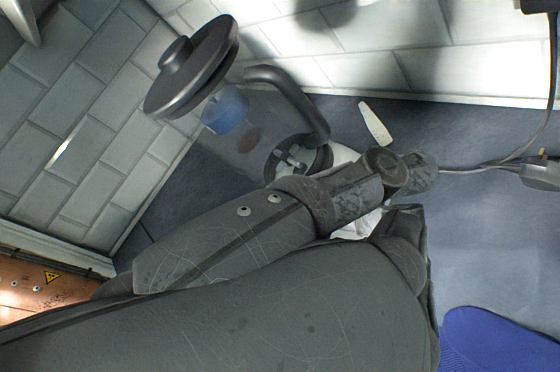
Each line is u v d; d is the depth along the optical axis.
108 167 1.019
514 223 0.394
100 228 1.052
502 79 0.444
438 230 0.449
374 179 0.078
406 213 0.092
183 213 0.939
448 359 0.361
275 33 0.688
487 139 0.472
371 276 0.051
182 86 0.301
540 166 0.366
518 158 0.424
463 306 0.382
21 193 0.899
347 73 0.663
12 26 0.798
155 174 1.115
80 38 0.881
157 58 1.016
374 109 0.659
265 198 0.060
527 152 0.427
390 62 0.553
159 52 1.014
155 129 1.073
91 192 1.006
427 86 0.551
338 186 0.073
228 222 0.052
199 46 0.333
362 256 0.054
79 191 0.985
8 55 0.808
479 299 0.376
